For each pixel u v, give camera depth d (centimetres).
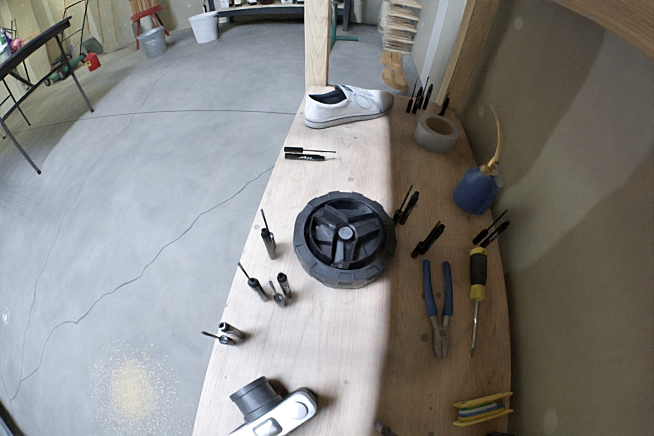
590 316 20.6
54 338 47.5
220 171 87.4
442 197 50.9
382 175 53.9
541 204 37.0
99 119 117.0
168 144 97.3
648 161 12.2
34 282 56.7
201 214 76.7
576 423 14.4
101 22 207.2
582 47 20.6
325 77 73.9
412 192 51.4
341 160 56.1
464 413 25.9
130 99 127.3
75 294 57.6
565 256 29.0
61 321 51.4
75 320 52.8
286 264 42.0
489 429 25.1
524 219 42.2
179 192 81.8
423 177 54.0
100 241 69.4
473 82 67.7
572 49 23.3
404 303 38.3
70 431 31.6
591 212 24.0
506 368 30.7
